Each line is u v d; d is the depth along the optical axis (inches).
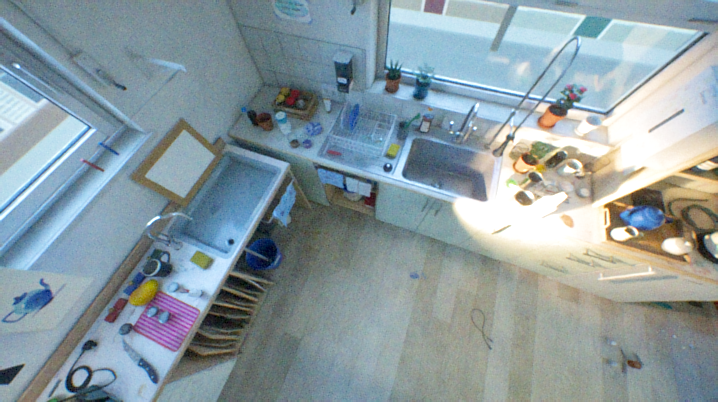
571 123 56.19
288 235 92.19
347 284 83.59
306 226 93.43
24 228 40.61
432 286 82.07
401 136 64.15
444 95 61.82
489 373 71.12
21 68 33.62
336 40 55.16
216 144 65.06
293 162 71.70
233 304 67.48
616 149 53.23
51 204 42.81
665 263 48.88
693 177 39.99
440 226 73.83
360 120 68.99
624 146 49.04
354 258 87.32
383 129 66.06
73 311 46.60
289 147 65.81
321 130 67.25
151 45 45.04
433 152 68.27
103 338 48.35
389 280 83.54
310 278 85.01
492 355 72.97
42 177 40.50
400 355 74.02
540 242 60.17
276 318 80.01
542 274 77.96
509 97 57.70
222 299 64.54
